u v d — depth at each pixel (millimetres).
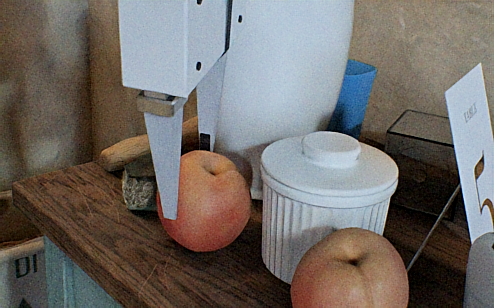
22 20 1262
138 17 413
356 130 761
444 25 738
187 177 527
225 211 523
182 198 522
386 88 815
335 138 520
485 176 500
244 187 538
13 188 652
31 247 1067
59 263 656
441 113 763
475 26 710
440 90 758
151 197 604
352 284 410
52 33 1311
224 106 593
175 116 457
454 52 735
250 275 528
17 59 1281
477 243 416
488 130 519
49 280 686
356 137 767
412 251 578
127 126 1326
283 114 585
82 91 1399
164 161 480
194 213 519
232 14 498
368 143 810
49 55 1322
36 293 1111
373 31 813
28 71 1304
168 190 500
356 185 479
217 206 521
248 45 557
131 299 506
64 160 1426
